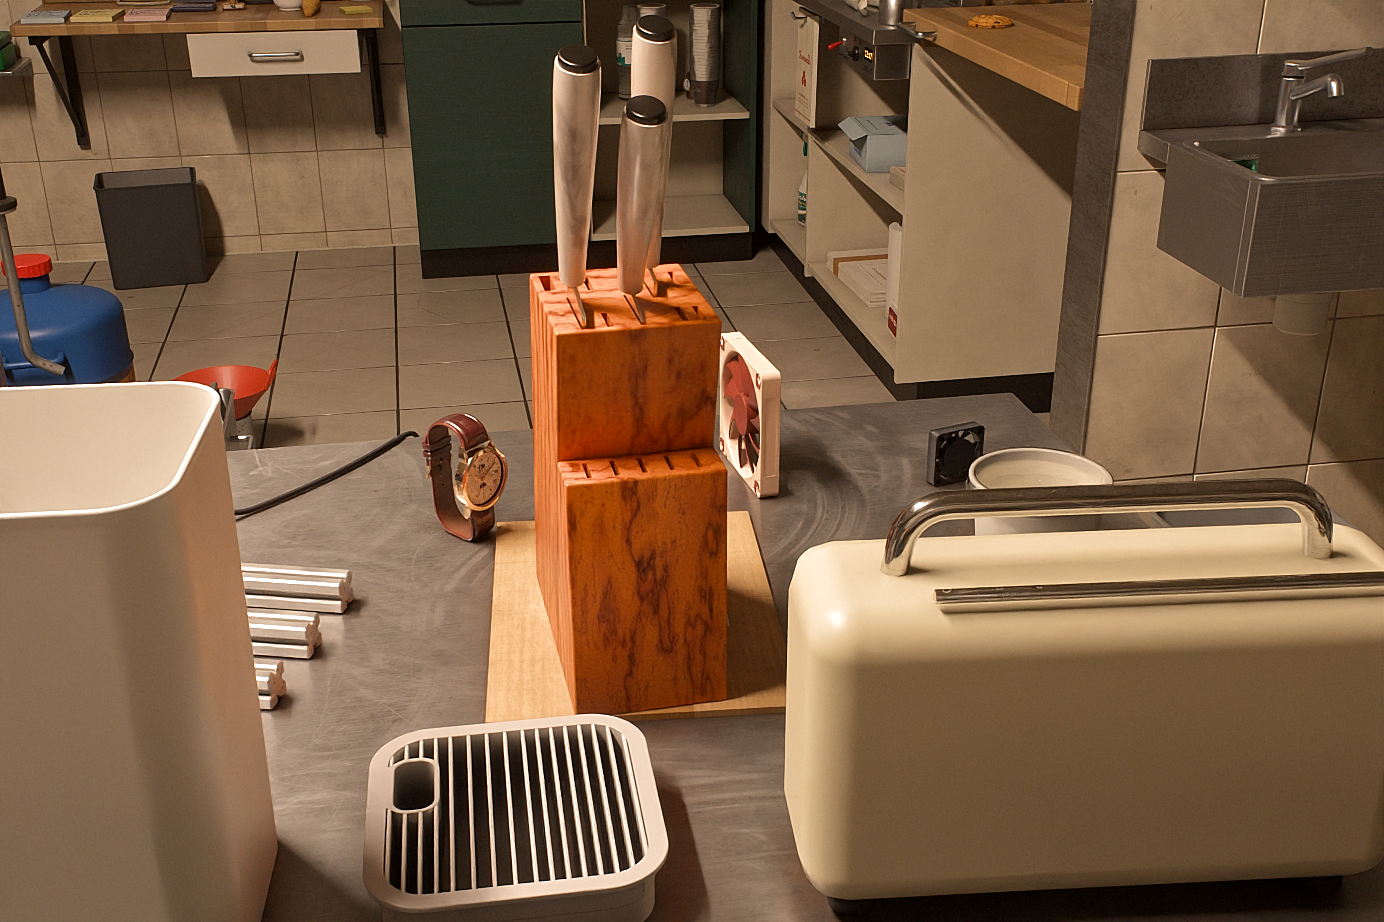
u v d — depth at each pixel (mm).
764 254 4750
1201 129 2224
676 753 779
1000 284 3401
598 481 747
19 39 4424
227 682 616
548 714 804
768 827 724
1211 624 607
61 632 543
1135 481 2483
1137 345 2381
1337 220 1965
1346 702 623
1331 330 2434
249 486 1076
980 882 649
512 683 832
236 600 638
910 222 3302
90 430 641
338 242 4824
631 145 679
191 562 563
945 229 3324
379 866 652
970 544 651
